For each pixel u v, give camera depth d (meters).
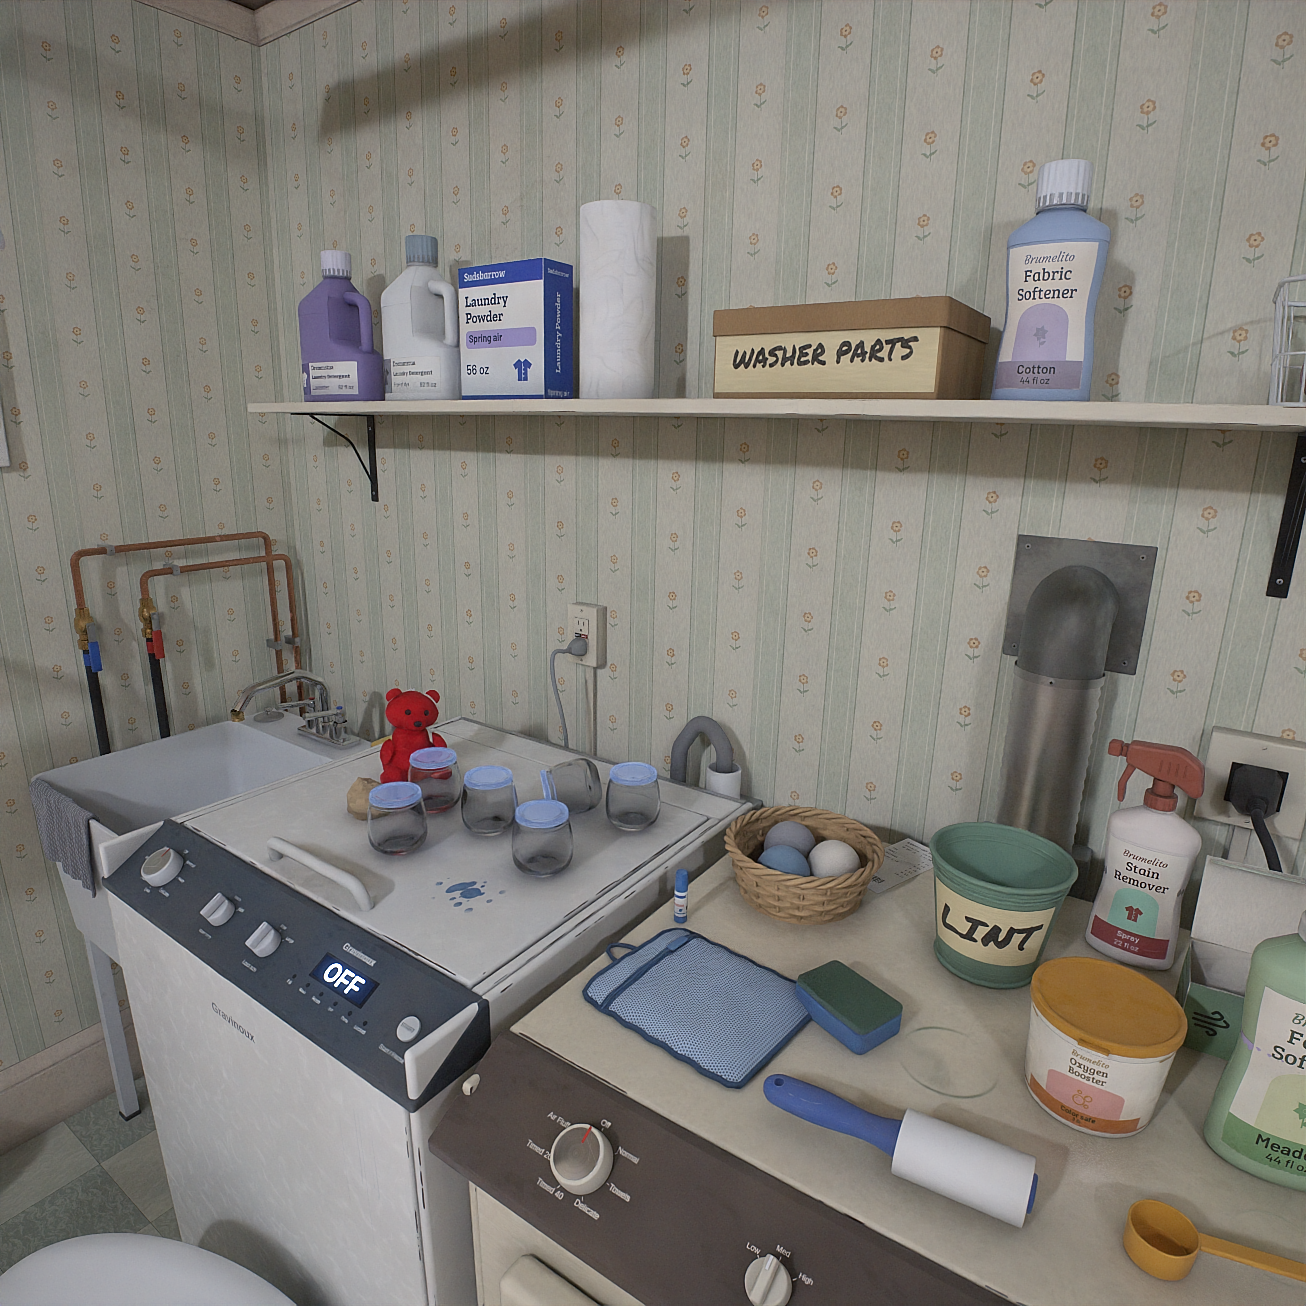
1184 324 0.949
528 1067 0.765
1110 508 1.035
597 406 1.165
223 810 1.241
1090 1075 0.669
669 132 1.268
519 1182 0.690
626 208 1.157
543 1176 0.688
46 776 1.593
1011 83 0.994
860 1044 0.776
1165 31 0.895
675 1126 0.695
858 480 1.217
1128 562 1.033
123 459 1.704
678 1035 0.786
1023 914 0.836
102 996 1.703
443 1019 0.838
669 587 1.450
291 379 1.947
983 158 1.031
